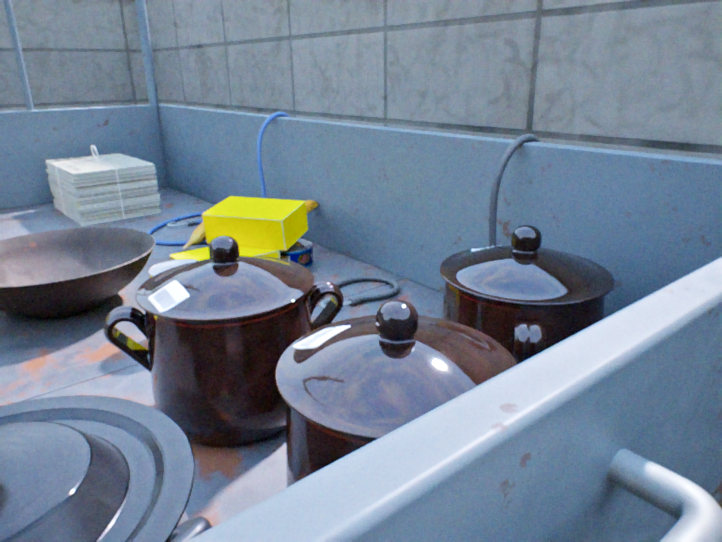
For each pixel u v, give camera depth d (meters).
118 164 1.469
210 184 1.580
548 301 0.521
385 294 0.914
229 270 0.553
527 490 0.175
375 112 1.342
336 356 0.397
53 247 1.003
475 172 0.827
